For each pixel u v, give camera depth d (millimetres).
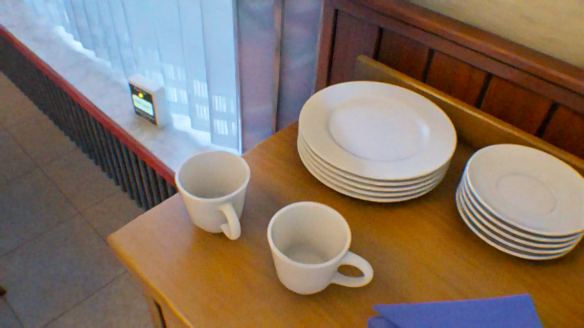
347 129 605
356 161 544
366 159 550
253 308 455
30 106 2096
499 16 607
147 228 523
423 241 527
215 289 469
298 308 457
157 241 510
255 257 500
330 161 538
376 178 523
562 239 470
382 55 751
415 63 714
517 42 606
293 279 435
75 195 1702
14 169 1789
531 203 513
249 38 685
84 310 1362
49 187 1726
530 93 608
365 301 466
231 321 443
